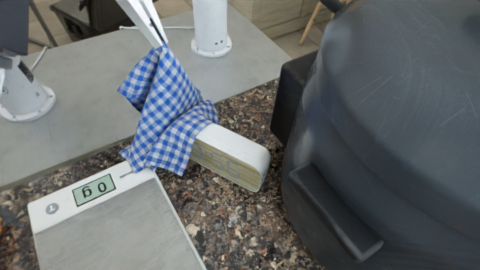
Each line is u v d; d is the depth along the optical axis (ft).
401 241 0.652
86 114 2.244
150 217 1.179
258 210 1.279
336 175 0.727
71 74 2.530
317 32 7.526
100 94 2.384
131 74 1.214
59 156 1.998
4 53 0.920
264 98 1.714
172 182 1.355
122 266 1.060
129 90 1.234
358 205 0.696
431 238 0.595
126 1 1.006
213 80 2.521
